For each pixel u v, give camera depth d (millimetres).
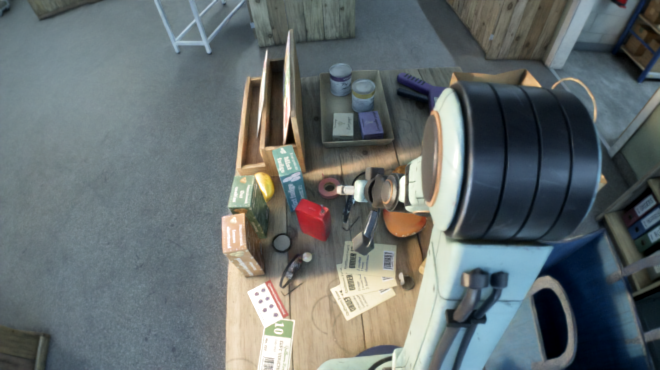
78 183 2010
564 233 109
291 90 710
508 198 102
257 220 652
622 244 1448
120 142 2211
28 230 1797
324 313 625
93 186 1987
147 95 2510
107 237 1756
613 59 2619
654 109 1484
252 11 2484
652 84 2402
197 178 1977
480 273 129
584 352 465
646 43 2330
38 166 2139
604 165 1878
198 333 1439
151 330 1443
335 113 892
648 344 1194
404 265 674
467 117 106
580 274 502
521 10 2155
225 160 2048
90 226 1804
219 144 2131
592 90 2330
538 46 2443
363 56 2619
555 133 98
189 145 2143
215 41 2914
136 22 3393
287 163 655
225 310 1505
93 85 2697
